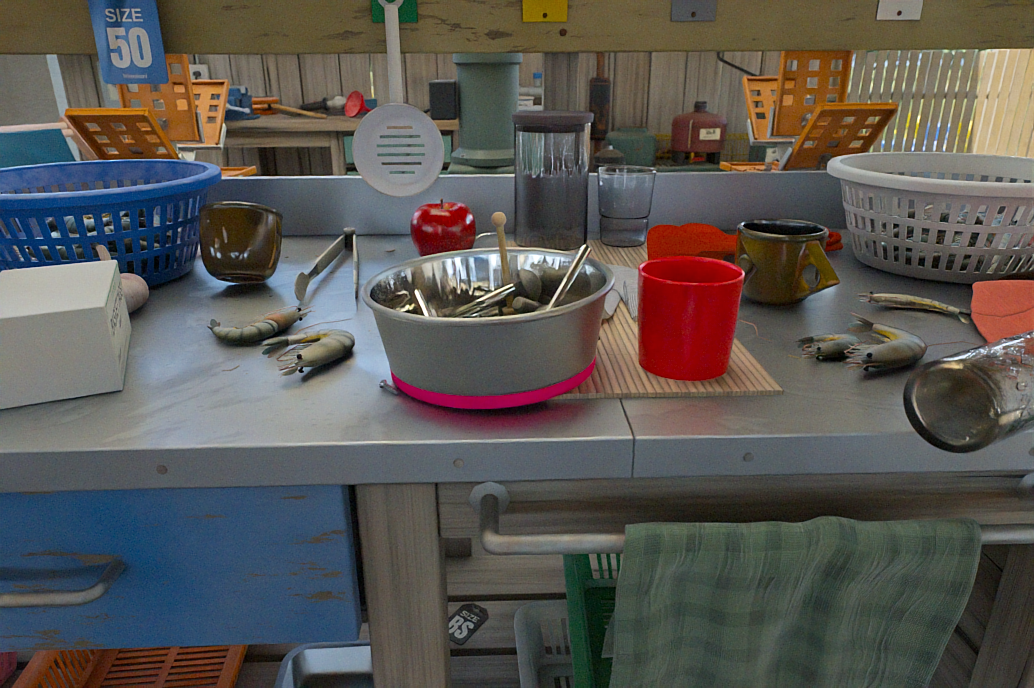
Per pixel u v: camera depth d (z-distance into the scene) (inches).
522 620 38.03
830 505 21.80
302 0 37.38
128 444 19.04
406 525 21.41
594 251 37.50
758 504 21.71
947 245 30.97
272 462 19.15
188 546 20.60
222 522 20.34
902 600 19.93
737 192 41.92
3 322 20.26
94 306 21.10
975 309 27.18
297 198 41.26
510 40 38.38
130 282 28.34
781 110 61.92
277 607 21.48
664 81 145.58
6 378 20.76
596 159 125.56
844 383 22.37
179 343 25.91
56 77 144.27
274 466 19.20
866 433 19.42
